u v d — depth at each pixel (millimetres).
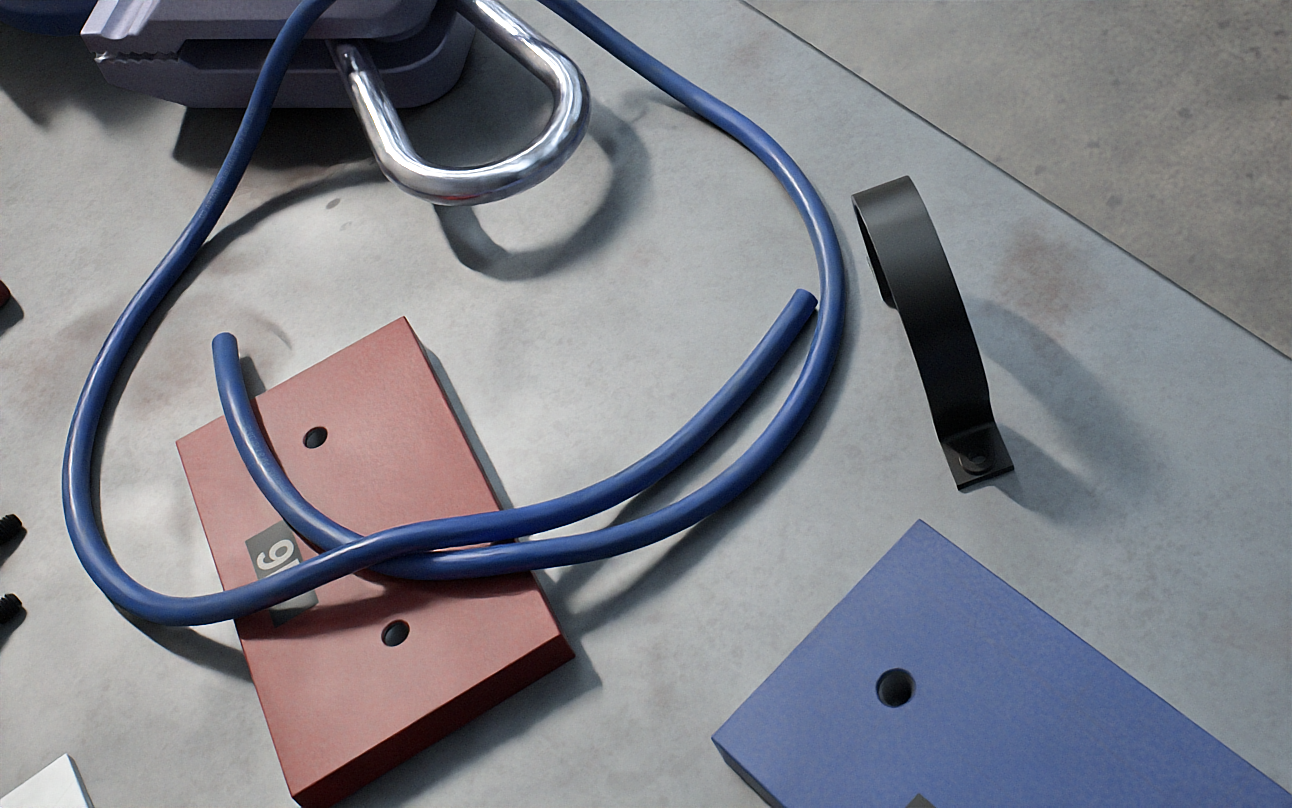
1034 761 372
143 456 498
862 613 404
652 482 451
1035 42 1759
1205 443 430
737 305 492
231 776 422
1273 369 441
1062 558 417
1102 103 1682
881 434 452
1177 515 418
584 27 551
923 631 398
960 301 416
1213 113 1644
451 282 521
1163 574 408
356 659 423
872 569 411
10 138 612
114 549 477
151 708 440
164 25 558
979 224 494
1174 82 1682
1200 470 425
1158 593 405
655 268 508
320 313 523
